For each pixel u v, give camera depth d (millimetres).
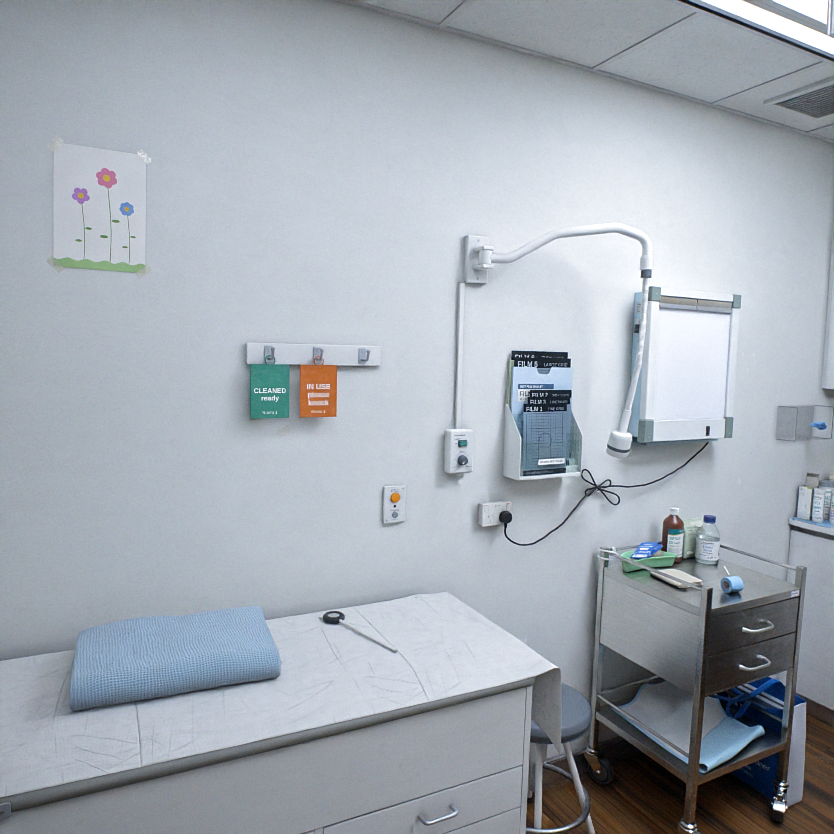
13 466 1581
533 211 2196
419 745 1472
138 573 1735
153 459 1726
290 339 1863
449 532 2162
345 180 1893
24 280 1556
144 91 1635
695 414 2483
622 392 2449
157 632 1501
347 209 1904
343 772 1392
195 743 1260
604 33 1988
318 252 1877
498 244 2145
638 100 2358
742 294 2701
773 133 2702
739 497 2810
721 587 2181
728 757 2146
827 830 2218
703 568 2414
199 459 1780
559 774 2472
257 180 1781
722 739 2270
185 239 1712
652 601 2200
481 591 2242
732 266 2659
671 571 2318
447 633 1723
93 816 1169
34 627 1633
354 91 1880
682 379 2434
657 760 2188
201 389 1766
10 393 1565
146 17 1620
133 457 1704
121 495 1699
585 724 2001
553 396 2246
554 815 2286
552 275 2255
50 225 1570
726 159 2589
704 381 2489
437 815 1513
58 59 1544
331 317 1912
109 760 1194
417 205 2002
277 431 1871
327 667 1519
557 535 2370
